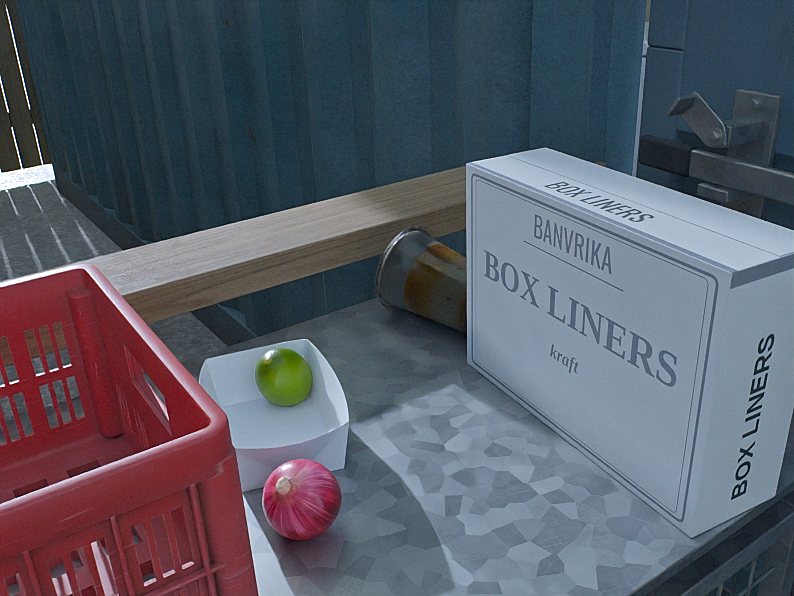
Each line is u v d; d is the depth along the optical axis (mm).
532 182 660
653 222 563
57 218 4129
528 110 1269
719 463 550
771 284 503
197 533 437
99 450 679
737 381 524
